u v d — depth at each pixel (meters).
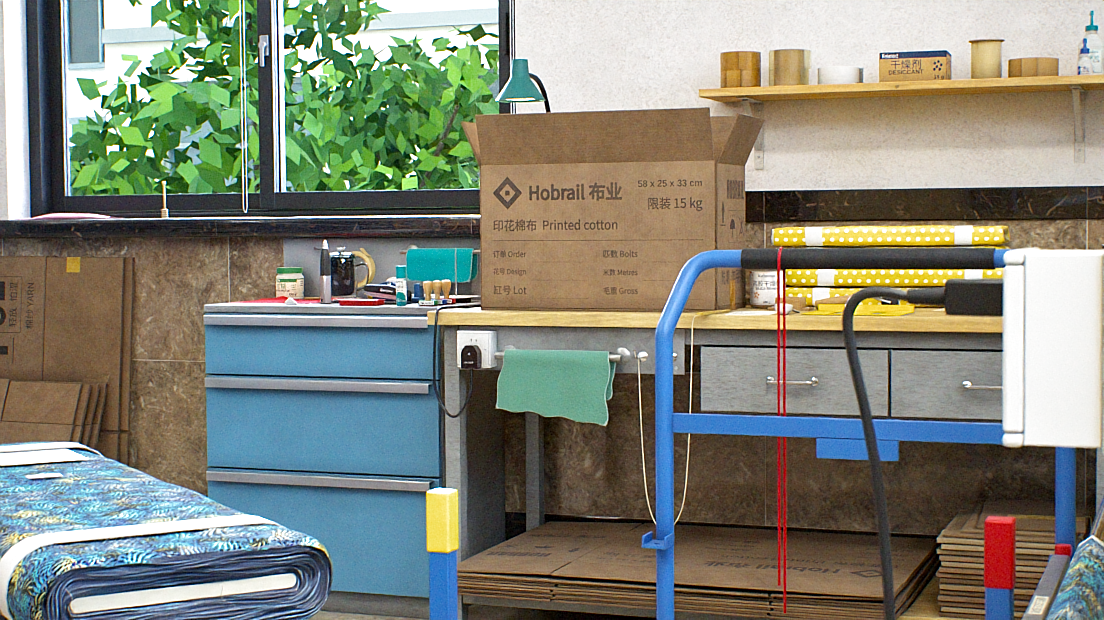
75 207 5.447
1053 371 0.755
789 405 3.866
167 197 5.327
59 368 5.226
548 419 4.735
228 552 1.353
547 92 4.711
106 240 5.209
